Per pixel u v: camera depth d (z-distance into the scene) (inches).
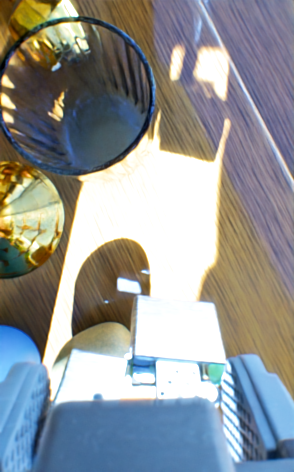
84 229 10.42
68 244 10.40
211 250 10.44
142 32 10.75
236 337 10.32
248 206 10.53
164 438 2.70
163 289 10.37
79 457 2.55
